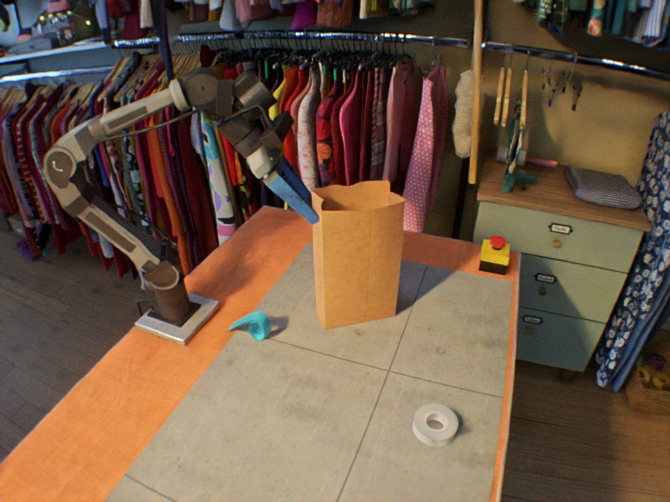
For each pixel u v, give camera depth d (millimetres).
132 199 1739
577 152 1540
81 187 695
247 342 856
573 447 1385
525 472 1322
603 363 1488
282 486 598
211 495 579
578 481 1268
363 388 760
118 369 783
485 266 1049
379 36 1311
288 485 600
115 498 557
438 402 730
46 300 2080
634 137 1425
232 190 1537
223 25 1251
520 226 1346
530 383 1655
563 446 1394
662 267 1130
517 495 1252
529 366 1733
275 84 1330
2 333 1843
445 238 1193
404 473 617
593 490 1231
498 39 1437
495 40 1442
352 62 1250
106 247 2041
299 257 1114
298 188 813
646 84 1314
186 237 1799
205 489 587
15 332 1856
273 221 1275
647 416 1458
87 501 547
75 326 1921
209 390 751
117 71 1644
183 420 693
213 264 1089
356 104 1303
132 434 661
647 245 1276
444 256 1118
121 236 754
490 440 659
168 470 609
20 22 2115
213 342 856
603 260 1296
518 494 1255
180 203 1658
